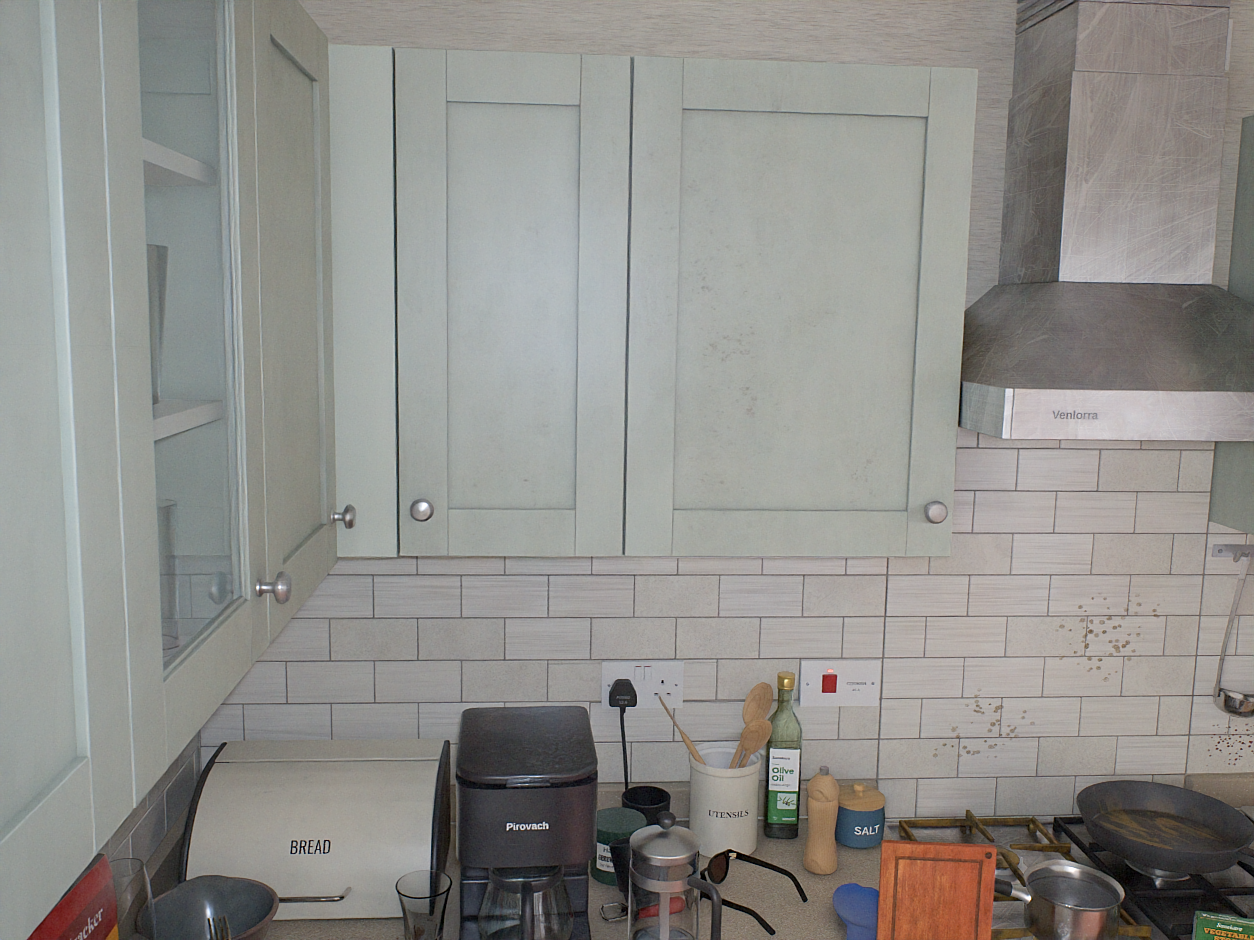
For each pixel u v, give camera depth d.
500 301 1.613
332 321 1.545
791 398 1.664
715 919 1.510
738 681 2.036
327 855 1.690
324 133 1.478
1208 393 1.536
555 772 1.432
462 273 1.603
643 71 1.576
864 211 1.634
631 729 2.034
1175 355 1.600
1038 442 2.017
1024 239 1.869
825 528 1.687
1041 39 1.820
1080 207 1.730
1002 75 1.931
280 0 1.229
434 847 1.701
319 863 1.685
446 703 2.002
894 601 2.038
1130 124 1.718
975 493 2.023
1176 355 1.600
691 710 2.037
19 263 0.642
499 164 1.587
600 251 1.606
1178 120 1.723
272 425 1.209
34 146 0.659
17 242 0.639
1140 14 1.702
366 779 1.778
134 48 0.796
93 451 0.730
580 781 1.453
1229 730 2.124
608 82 1.575
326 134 1.491
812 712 2.055
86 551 0.720
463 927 1.599
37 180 0.664
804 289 1.643
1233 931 1.619
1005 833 2.046
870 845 1.936
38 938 1.122
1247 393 1.540
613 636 2.007
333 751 1.856
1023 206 1.874
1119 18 1.700
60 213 0.681
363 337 1.599
